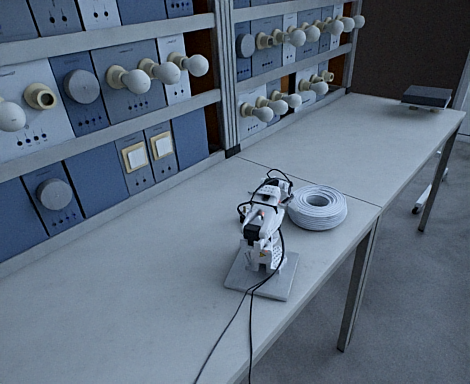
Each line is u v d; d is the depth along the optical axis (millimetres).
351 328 1359
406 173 1184
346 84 1948
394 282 1733
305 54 1542
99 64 860
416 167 1216
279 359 1417
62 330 713
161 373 623
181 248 913
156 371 627
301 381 1336
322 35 1595
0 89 721
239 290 777
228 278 795
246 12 1168
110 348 672
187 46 1235
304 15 1436
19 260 870
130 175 1048
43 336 703
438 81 2006
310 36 1322
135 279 826
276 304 741
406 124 1554
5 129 645
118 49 883
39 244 896
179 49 1025
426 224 2034
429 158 1354
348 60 1888
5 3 677
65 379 623
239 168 1281
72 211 943
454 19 1825
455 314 1556
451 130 1498
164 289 794
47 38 747
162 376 618
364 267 1147
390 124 1564
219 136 1320
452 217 2155
